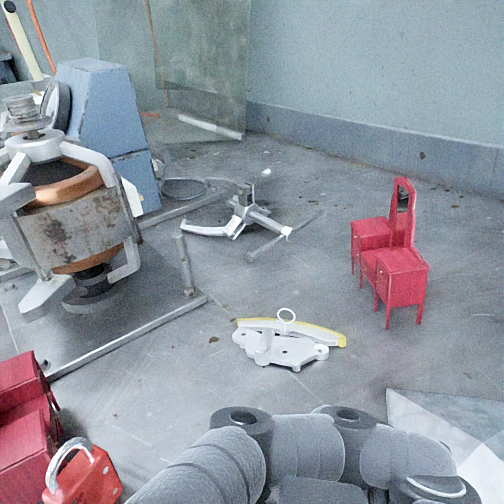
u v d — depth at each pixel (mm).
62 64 647
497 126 601
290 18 836
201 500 105
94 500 288
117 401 382
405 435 153
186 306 470
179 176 801
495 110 595
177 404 370
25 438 277
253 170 816
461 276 472
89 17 1728
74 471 280
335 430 153
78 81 584
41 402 326
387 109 731
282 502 66
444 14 603
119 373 410
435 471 144
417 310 434
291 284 495
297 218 631
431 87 655
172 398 376
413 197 376
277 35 883
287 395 364
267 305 468
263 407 357
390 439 152
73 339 444
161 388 387
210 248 587
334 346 405
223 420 147
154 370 407
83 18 1789
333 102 825
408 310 436
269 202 689
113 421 365
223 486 114
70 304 476
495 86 584
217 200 719
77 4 1780
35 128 391
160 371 405
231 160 878
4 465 264
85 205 401
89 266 435
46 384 358
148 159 636
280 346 403
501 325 406
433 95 657
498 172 590
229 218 656
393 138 704
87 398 389
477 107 612
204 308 477
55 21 2125
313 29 799
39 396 331
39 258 407
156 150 867
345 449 152
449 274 478
